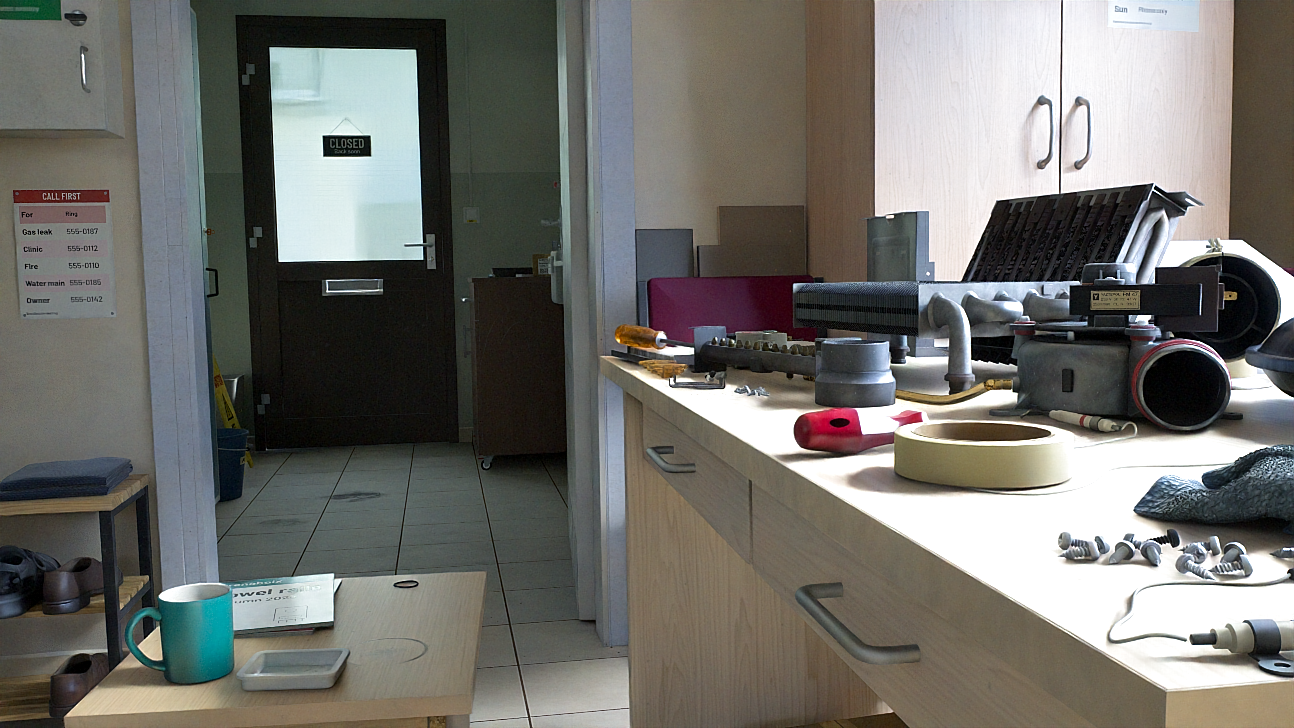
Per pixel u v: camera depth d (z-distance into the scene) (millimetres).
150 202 2335
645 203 2542
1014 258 1278
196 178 2449
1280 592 403
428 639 1383
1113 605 392
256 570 3335
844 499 583
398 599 1557
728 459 836
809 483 638
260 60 5495
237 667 1294
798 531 839
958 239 2243
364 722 1219
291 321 5636
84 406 2354
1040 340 905
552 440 4991
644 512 1602
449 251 5739
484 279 4871
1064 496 579
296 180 5591
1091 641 355
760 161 2584
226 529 3890
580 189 2686
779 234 2584
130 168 2333
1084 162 2253
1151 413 787
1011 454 592
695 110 2546
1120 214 1140
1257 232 2612
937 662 593
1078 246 1181
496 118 5740
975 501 571
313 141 5591
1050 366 880
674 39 2524
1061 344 878
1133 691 328
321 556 3491
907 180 2212
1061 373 872
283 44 5509
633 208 2526
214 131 5491
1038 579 426
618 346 2545
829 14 2414
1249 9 2611
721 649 1638
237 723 1174
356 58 5597
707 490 1158
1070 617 380
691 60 2535
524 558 3425
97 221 2326
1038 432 652
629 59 2497
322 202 5623
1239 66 2651
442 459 5303
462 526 3877
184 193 2346
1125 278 887
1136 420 856
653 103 2527
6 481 2098
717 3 2536
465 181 5736
